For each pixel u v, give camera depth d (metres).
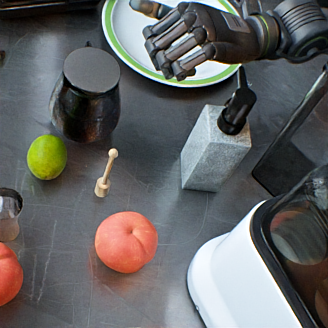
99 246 0.678
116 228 0.667
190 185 0.783
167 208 0.778
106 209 0.760
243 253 0.586
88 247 0.729
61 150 0.733
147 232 0.671
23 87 0.831
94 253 0.726
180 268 0.738
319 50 0.748
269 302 0.569
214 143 0.686
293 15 0.732
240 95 0.648
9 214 0.694
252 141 0.861
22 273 0.643
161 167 0.808
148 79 0.882
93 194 0.767
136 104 0.854
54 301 0.687
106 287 0.707
